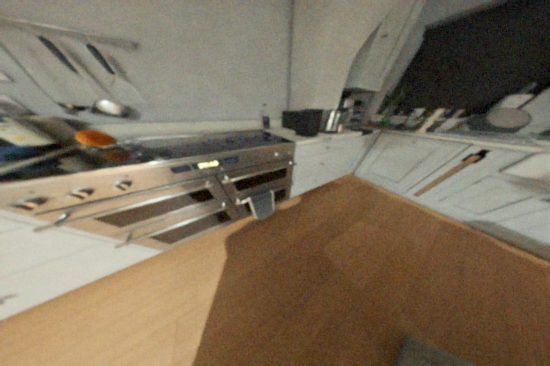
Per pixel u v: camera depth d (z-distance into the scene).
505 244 0.872
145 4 0.487
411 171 1.153
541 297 0.623
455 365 0.347
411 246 0.847
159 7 0.506
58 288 0.529
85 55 0.491
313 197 1.303
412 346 0.457
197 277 0.671
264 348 0.476
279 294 0.615
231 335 0.501
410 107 1.484
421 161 1.074
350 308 0.576
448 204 1.032
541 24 0.822
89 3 0.436
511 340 0.503
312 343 0.488
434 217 1.084
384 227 0.982
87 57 0.496
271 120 1.093
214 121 0.866
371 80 1.014
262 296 0.607
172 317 0.542
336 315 0.556
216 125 0.889
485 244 0.869
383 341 0.495
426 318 0.552
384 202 1.251
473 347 0.486
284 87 0.981
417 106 1.434
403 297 0.613
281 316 0.550
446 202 1.037
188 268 0.708
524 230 0.790
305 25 0.685
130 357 0.453
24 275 0.428
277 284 0.650
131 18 0.491
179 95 0.703
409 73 1.385
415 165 1.119
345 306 0.582
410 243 0.866
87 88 0.540
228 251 0.796
